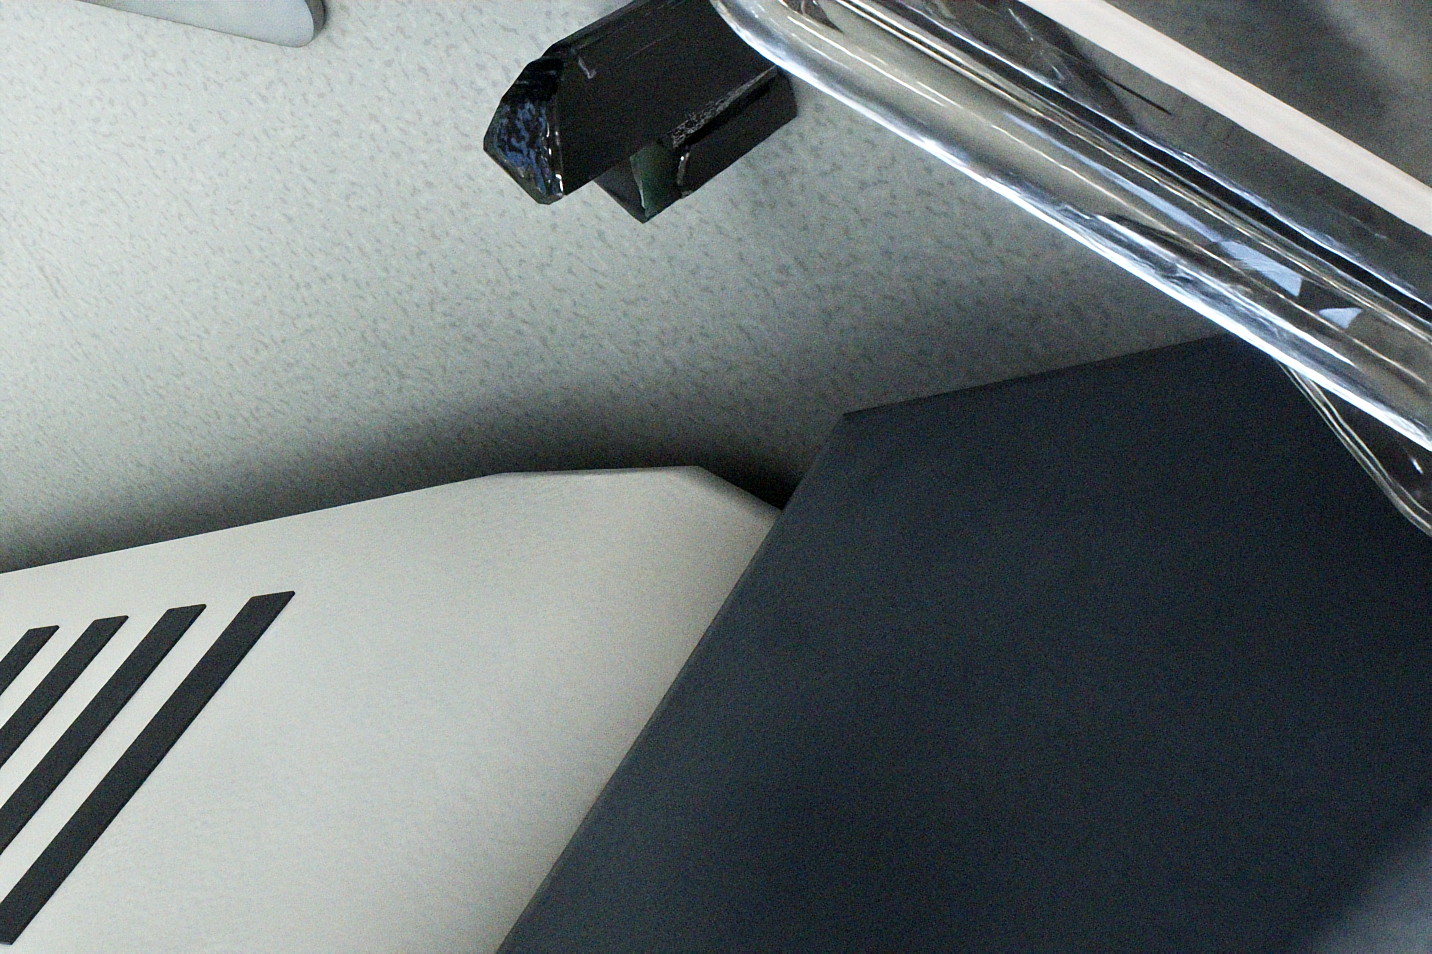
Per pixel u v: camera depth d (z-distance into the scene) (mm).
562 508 247
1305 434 162
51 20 293
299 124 275
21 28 299
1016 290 218
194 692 268
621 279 256
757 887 165
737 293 245
